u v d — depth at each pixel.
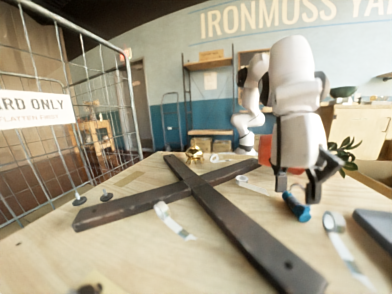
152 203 0.252
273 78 0.239
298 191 0.277
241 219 0.191
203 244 0.176
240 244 0.155
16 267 0.127
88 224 0.195
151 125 2.606
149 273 0.137
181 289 0.120
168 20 1.857
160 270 0.141
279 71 0.219
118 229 0.203
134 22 2.030
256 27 1.543
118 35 2.206
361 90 1.361
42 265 0.134
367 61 1.246
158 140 2.665
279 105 0.208
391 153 1.276
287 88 0.170
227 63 1.699
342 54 1.319
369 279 0.103
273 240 0.149
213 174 0.355
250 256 0.139
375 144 1.064
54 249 0.157
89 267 0.139
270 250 0.137
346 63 1.333
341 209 0.204
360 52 1.244
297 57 0.194
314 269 0.109
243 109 1.971
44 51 3.080
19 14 2.300
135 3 1.909
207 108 2.148
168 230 0.204
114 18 2.115
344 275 0.112
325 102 1.543
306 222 0.191
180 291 0.119
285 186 0.254
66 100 0.314
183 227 0.210
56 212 0.236
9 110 0.208
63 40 2.697
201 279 0.130
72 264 0.140
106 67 2.529
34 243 0.163
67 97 0.316
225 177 0.346
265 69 0.413
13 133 3.691
